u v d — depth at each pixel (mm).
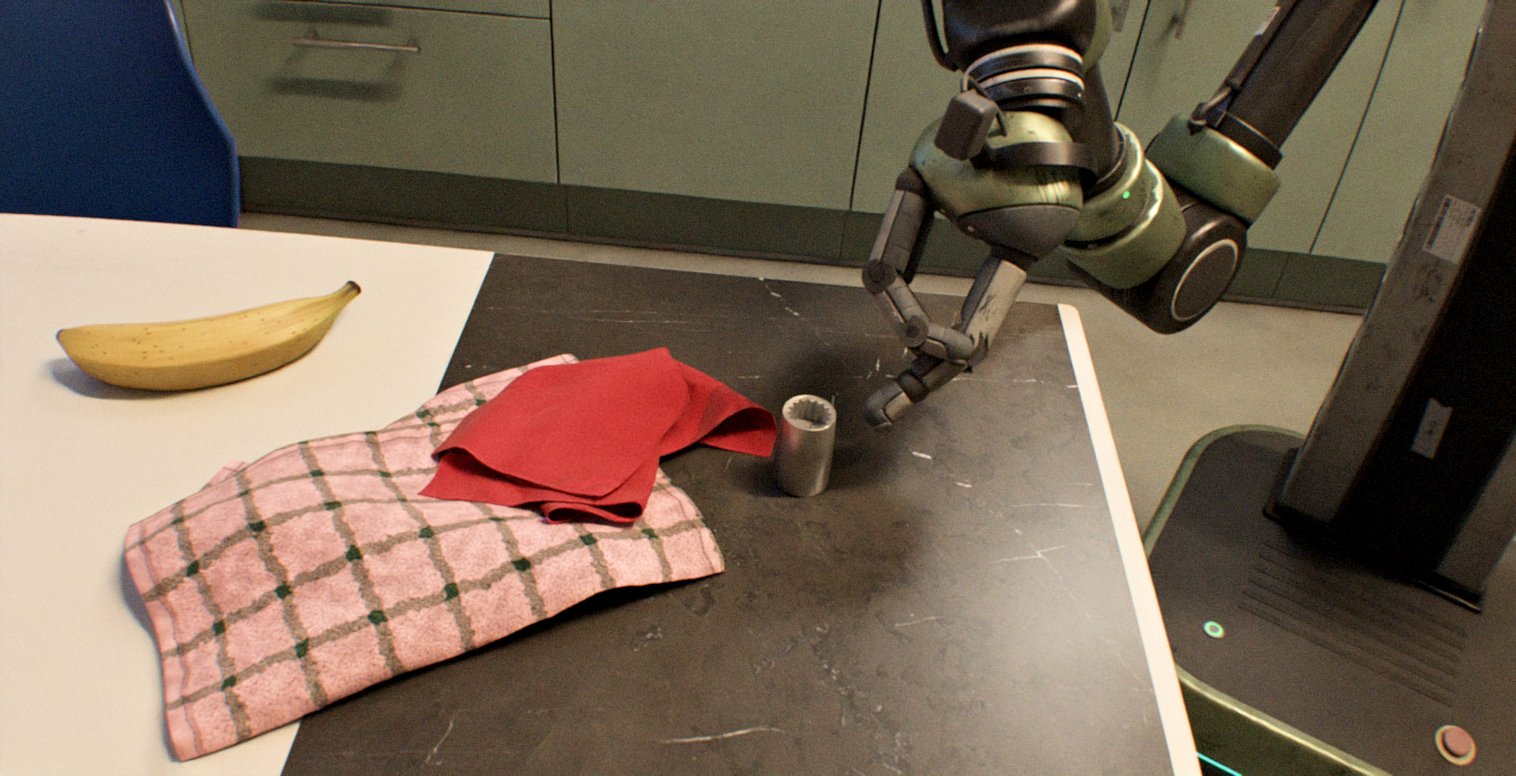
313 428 622
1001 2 573
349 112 1894
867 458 634
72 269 717
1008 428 662
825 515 598
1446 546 1204
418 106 1880
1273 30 799
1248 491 1338
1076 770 494
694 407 638
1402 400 1153
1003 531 599
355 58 1831
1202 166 820
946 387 687
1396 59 1722
